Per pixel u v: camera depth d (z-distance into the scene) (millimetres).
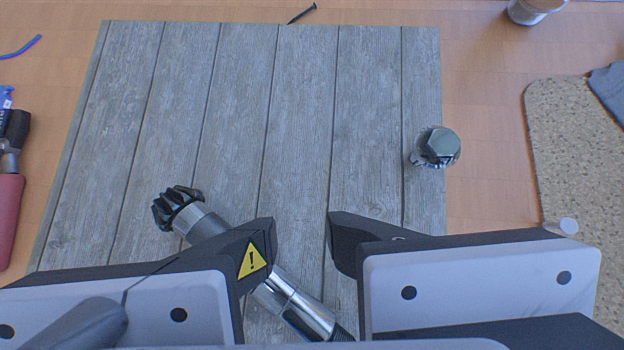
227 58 270
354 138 242
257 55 269
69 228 239
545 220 214
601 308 197
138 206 240
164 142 253
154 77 270
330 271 217
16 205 240
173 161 248
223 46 274
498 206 221
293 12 280
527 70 248
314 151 242
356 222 92
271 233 98
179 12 289
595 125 229
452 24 265
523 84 245
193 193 206
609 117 230
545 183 221
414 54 259
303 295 190
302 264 219
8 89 275
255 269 88
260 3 285
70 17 296
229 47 273
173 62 273
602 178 219
